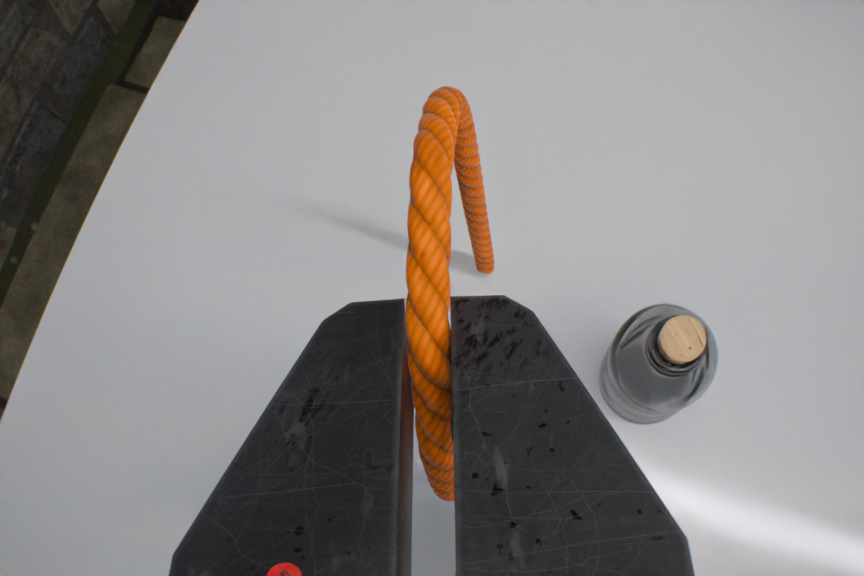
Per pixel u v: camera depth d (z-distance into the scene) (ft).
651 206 1.288
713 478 1.182
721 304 1.241
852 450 1.167
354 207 1.335
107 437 1.287
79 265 1.362
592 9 1.379
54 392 1.314
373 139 1.360
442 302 0.529
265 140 1.379
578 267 1.277
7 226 4.514
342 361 0.511
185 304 1.326
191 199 1.368
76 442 1.290
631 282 1.264
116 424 1.290
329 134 1.370
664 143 1.310
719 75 1.329
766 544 1.149
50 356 1.329
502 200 1.314
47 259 4.610
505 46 1.377
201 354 1.303
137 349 1.316
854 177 1.266
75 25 4.428
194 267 1.339
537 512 0.421
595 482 0.433
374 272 1.307
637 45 1.356
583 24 1.374
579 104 1.340
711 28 1.351
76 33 4.486
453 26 1.396
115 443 1.283
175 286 1.335
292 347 1.292
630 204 1.292
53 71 4.424
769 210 1.268
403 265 1.305
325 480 0.445
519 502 0.427
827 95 1.303
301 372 0.506
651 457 1.200
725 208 1.276
